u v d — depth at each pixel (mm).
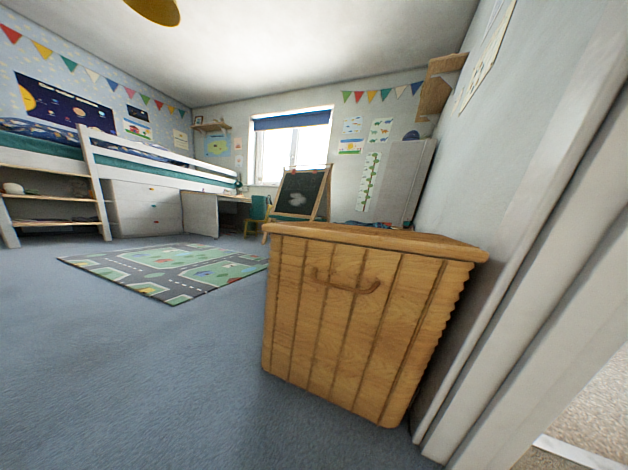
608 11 179
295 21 1361
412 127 1804
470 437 271
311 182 1784
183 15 1387
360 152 2036
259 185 2618
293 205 1857
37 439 300
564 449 346
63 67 1730
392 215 1337
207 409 364
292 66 1791
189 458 293
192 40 1596
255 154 2719
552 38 283
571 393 217
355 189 2155
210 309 706
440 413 297
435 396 299
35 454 282
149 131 2406
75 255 1150
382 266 278
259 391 408
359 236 281
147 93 2297
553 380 211
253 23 1402
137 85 2200
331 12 1279
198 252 1468
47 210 1510
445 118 1188
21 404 346
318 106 2097
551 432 376
